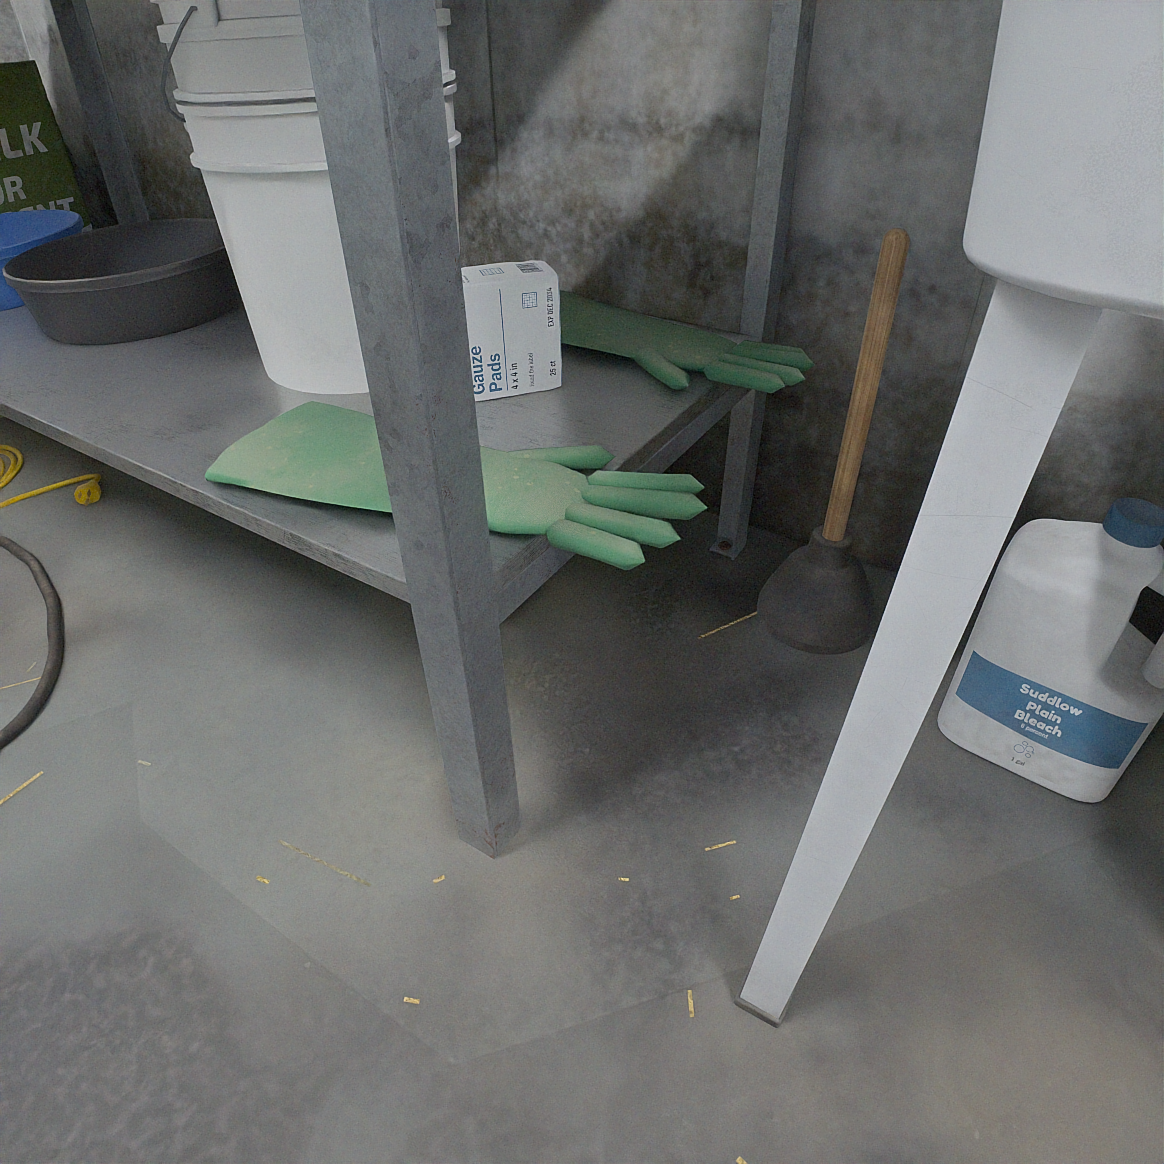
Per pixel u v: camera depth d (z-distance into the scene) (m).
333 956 0.579
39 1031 0.529
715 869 0.636
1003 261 0.208
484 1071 0.514
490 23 0.845
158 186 1.325
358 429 0.625
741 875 0.631
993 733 0.695
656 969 0.570
